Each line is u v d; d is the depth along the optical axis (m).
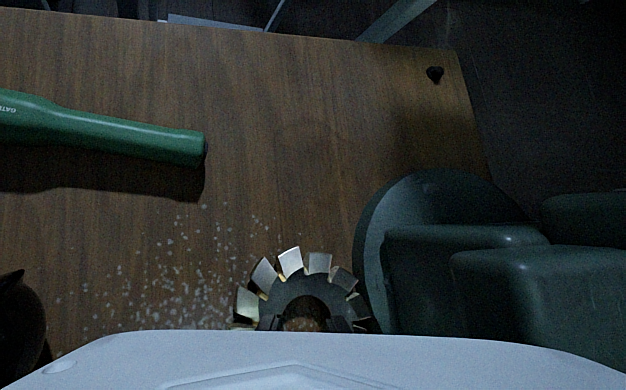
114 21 0.207
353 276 0.183
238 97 0.211
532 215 1.242
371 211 0.197
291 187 0.200
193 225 0.181
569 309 0.081
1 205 0.163
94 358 0.054
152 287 0.167
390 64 0.248
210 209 0.186
